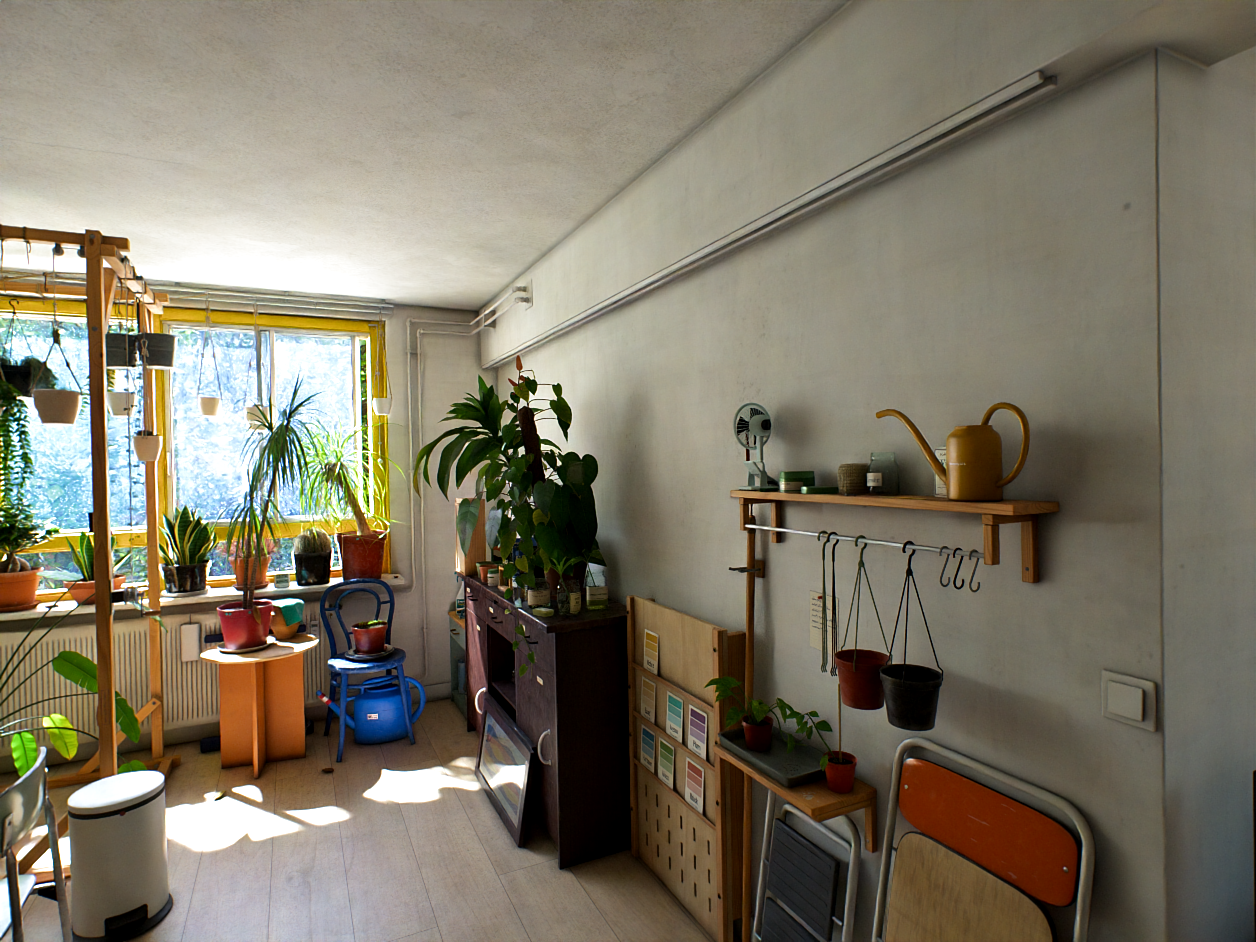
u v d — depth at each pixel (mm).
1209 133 1143
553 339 3534
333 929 2209
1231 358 1176
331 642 3738
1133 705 1110
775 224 1811
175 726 3622
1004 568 1322
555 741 2531
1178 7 981
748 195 1844
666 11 1520
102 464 2521
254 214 2688
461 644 4017
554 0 1476
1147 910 1112
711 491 2239
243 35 1575
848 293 1673
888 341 1565
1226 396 1168
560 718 2507
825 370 1751
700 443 2293
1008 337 1304
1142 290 1098
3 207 2567
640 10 1515
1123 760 1139
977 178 1355
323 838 2751
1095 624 1174
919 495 1497
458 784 3192
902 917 1450
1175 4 975
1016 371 1291
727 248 2010
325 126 2004
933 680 1395
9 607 3275
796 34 1611
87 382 3402
